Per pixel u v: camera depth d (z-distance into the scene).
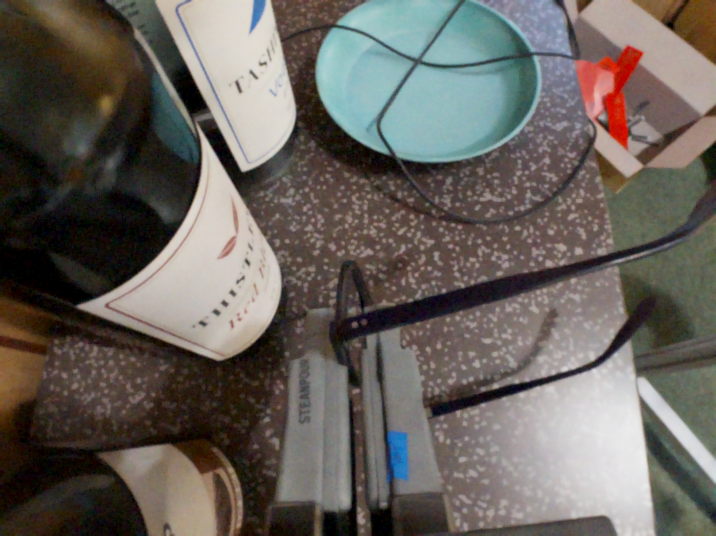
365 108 0.292
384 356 0.125
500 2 0.331
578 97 0.296
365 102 0.294
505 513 0.209
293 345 0.243
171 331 0.145
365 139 0.273
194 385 0.238
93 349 0.247
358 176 0.280
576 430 0.221
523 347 0.238
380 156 0.284
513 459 0.218
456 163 0.280
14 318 0.239
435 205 0.256
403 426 0.105
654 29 1.242
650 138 1.335
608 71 1.309
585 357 0.234
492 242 0.260
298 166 0.284
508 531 0.074
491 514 0.209
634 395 0.226
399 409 0.110
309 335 0.136
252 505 0.215
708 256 1.196
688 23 1.341
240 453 0.224
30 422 0.249
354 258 0.260
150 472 0.137
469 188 0.274
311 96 0.304
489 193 0.272
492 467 0.217
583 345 0.236
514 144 0.284
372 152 0.286
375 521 0.108
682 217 1.242
